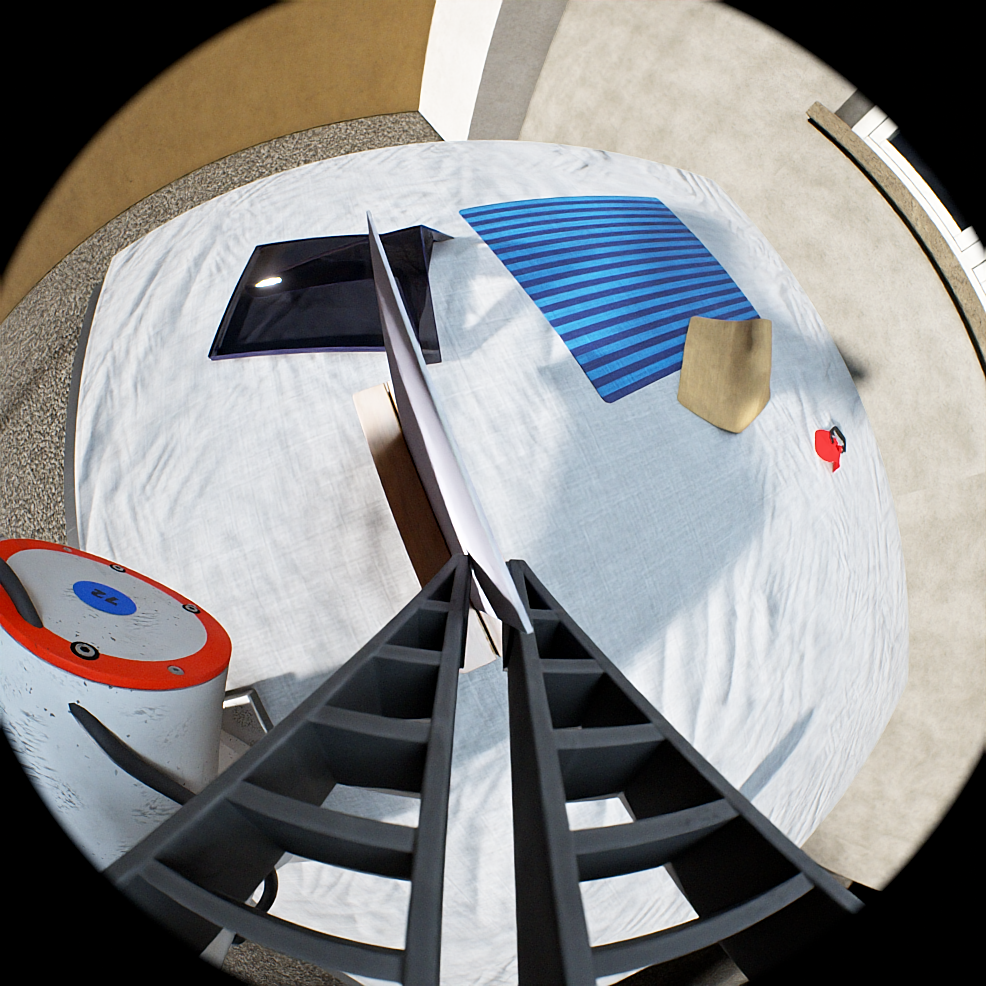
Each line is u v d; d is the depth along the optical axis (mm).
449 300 314
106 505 207
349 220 313
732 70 357
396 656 54
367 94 1328
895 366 513
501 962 180
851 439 446
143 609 90
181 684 68
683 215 453
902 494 594
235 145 1213
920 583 549
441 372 299
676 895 238
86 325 218
